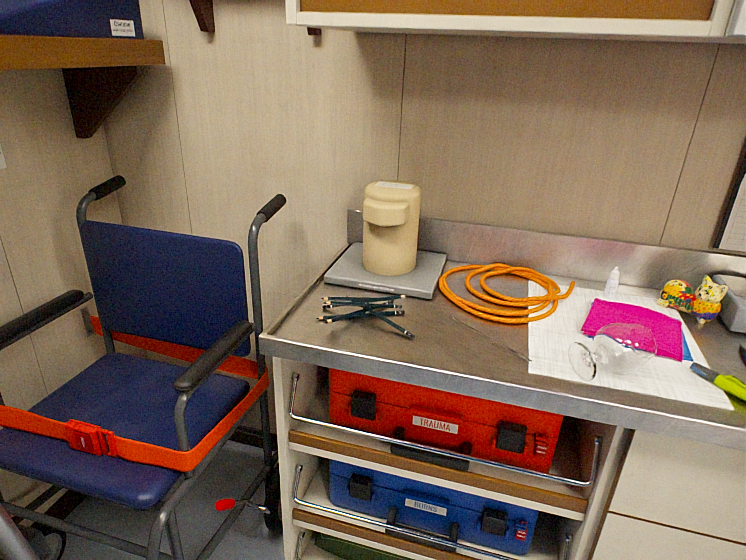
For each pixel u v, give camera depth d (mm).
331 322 906
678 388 783
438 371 788
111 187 1291
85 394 1183
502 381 767
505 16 718
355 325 928
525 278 1146
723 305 986
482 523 1036
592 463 865
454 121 1114
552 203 1127
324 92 1169
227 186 1344
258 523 1451
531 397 760
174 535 970
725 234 1039
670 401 756
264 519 1343
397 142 1168
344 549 1205
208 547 1129
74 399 1166
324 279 1083
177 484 1568
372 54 1105
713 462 750
